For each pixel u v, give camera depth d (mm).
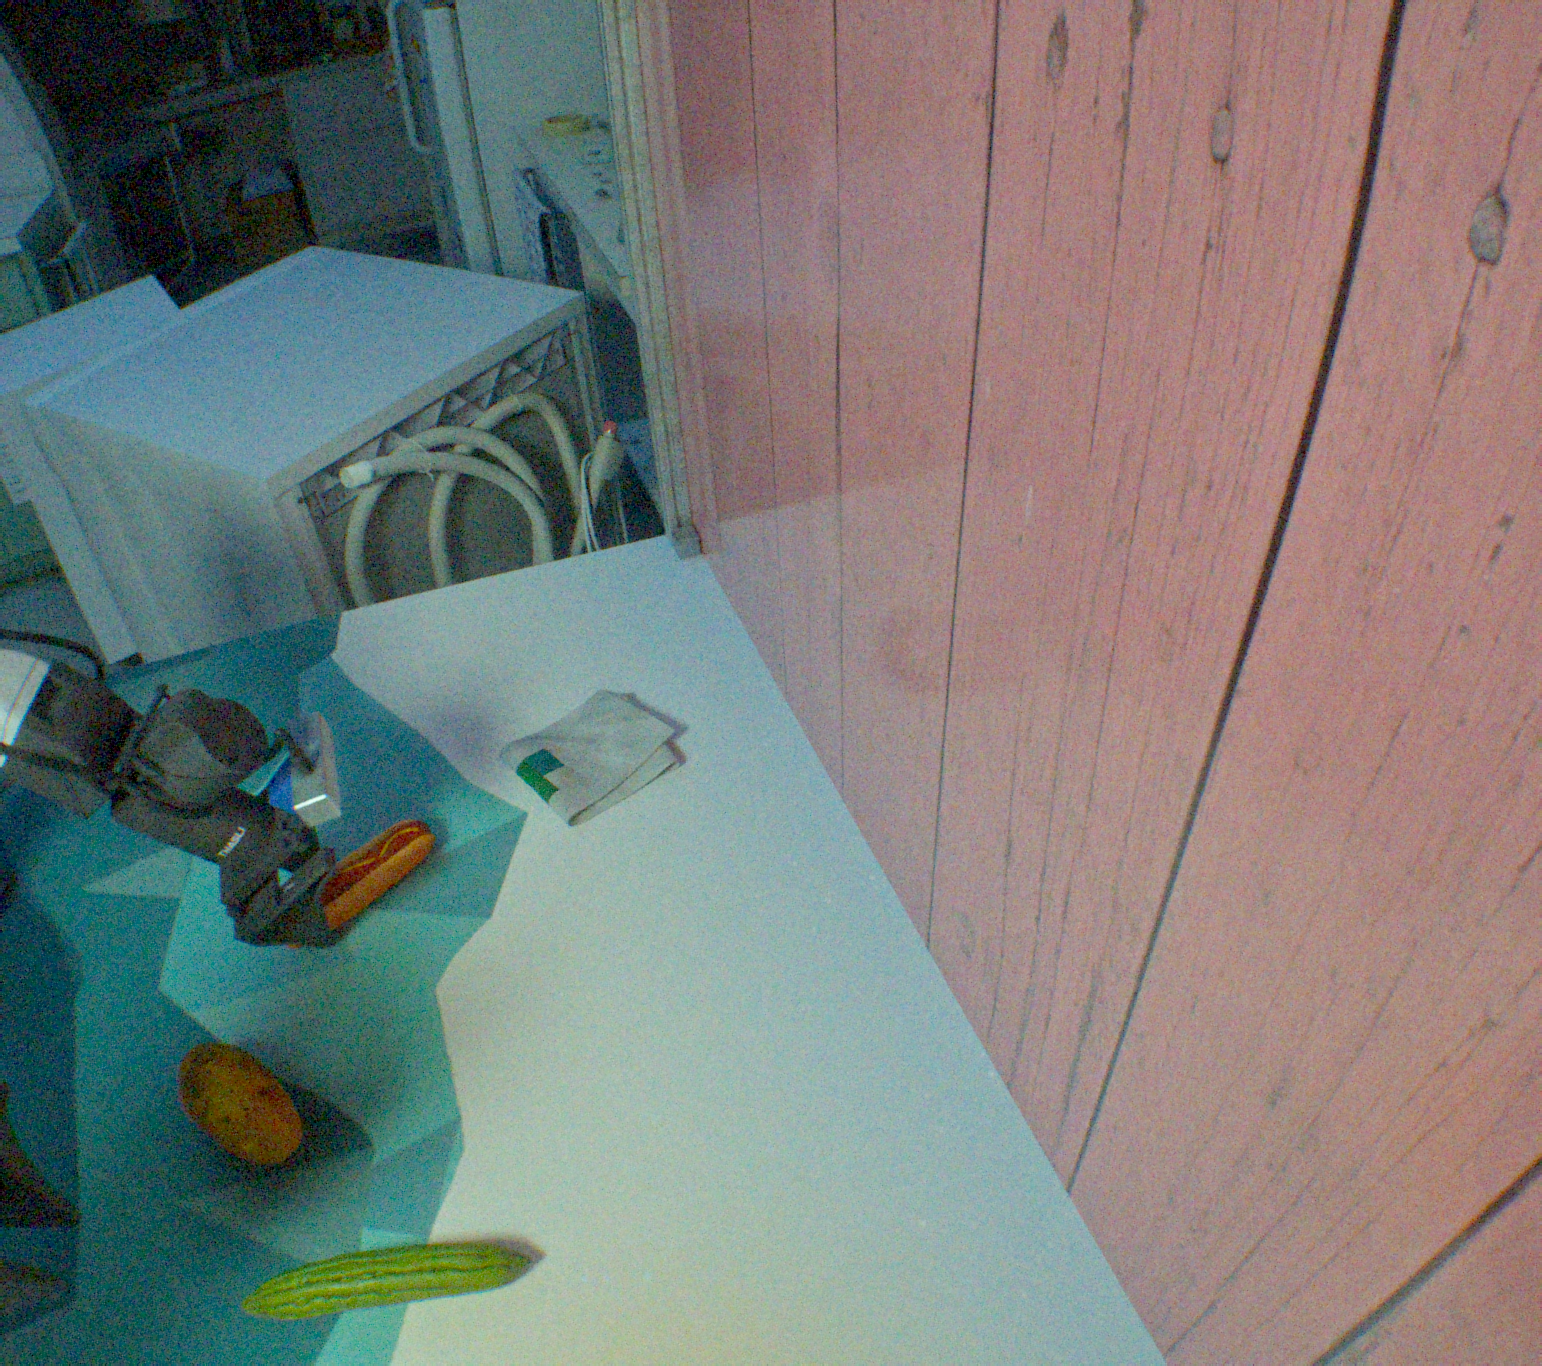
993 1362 603
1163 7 324
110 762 699
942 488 582
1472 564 278
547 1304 637
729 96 740
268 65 3975
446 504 1458
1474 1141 319
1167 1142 533
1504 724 280
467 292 1627
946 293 520
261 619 1439
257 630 1461
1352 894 358
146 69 3815
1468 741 294
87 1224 661
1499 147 229
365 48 4131
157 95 3858
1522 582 263
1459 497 276
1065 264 421
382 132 4238
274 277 1737
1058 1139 674
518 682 1088
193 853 738
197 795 694
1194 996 474
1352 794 347
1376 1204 376
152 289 2196
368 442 1341
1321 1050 394
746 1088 747
